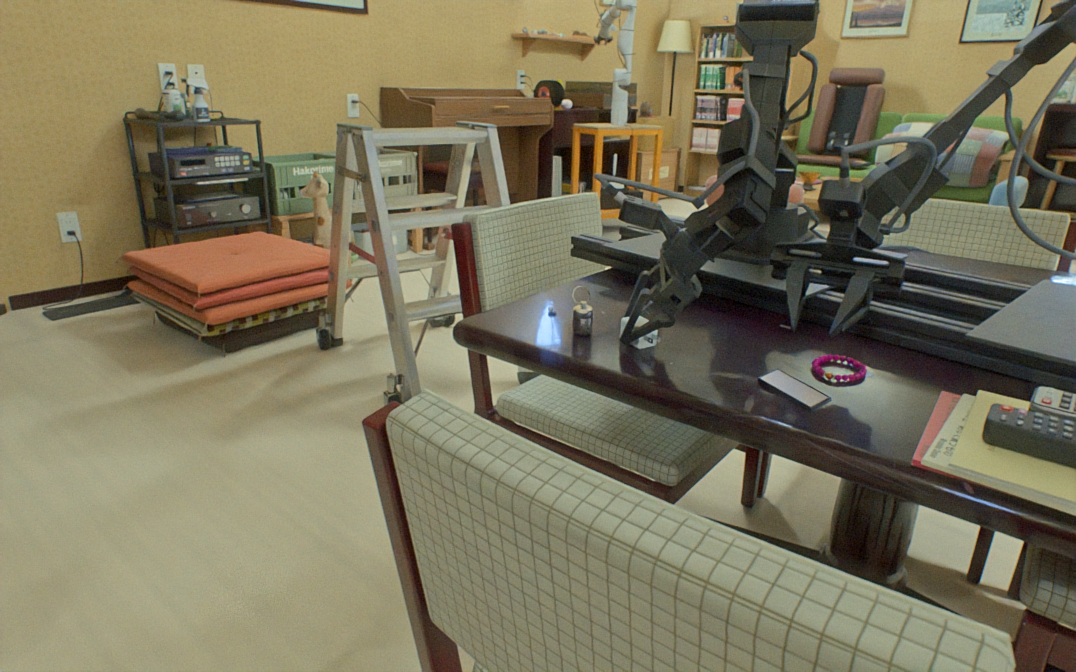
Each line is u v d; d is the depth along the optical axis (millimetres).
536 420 1261
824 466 633
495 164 2012
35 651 1087
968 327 832
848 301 766
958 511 569
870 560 1087
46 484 1524
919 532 1441
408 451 498
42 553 1306
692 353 834
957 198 4032
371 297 2901
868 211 859
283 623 1152
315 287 2388
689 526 380
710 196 3043
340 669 1066
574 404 1280
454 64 4047
